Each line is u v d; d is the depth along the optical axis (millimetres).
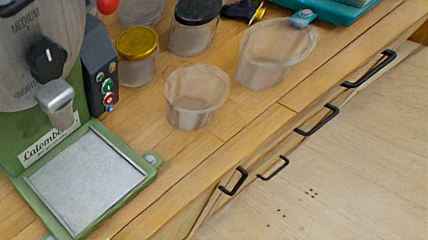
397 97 1464
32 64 328
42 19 332
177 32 763
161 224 566
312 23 692
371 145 1394
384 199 1296
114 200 555
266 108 627
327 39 668
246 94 650
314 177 1376
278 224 1319
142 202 591
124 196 555
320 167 1390
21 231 615
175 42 751
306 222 1305
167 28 775
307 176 1383
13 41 327
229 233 1337
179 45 744
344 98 1079
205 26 752
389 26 652
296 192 1362
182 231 1043
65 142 640
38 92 394
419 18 648
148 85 712
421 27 1391
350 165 1372
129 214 586
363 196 1312
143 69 735
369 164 1361
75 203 568
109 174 580
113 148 602
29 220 622
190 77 697
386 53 751
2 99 379
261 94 643
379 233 1248
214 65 698
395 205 1281
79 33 390
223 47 714
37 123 549
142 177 564
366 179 1338
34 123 544
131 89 717
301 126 968
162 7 809
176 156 619
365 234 1254
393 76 1510
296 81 640
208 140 621
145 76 725
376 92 1491
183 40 748
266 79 656
